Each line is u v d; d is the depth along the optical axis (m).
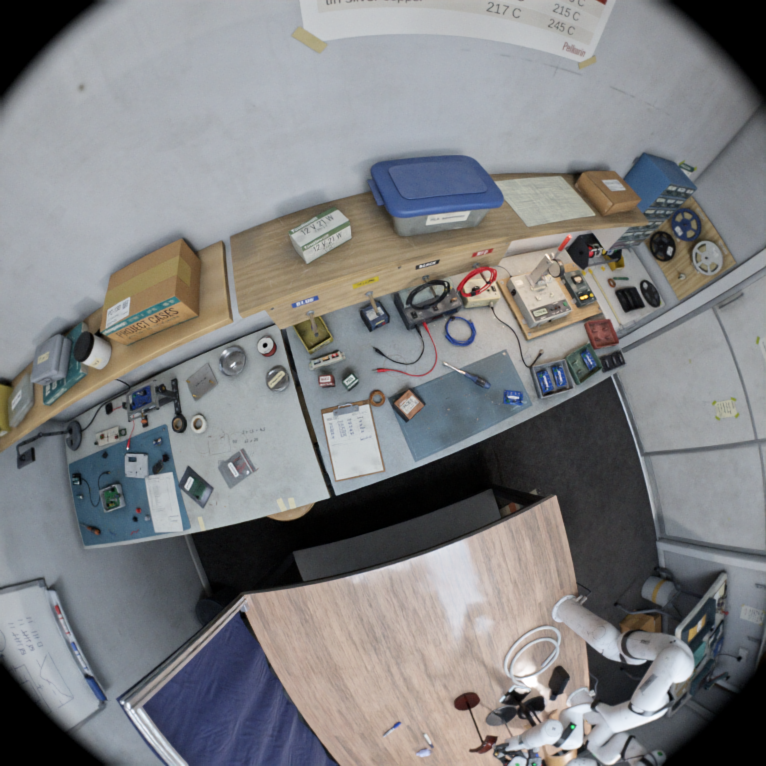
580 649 0.700
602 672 1.163
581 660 0.681
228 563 1.475
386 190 0.447
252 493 0.794
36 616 0.287
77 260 0.352
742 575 0.600
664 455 1.446
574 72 0.297
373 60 0.276
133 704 0.181
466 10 0.194
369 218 0.543
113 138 0.213
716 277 0.774
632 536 1.501
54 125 0.123
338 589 0.808
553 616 0.752
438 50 0.270
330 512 1.589
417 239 0.529
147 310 0.402
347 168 0.488
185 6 0.096
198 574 1.381
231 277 0.661
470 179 0.458
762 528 0.564
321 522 1.572
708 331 0.929
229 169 0.387
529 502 1.008
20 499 0.466
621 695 1.027
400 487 1.634
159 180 0.331
